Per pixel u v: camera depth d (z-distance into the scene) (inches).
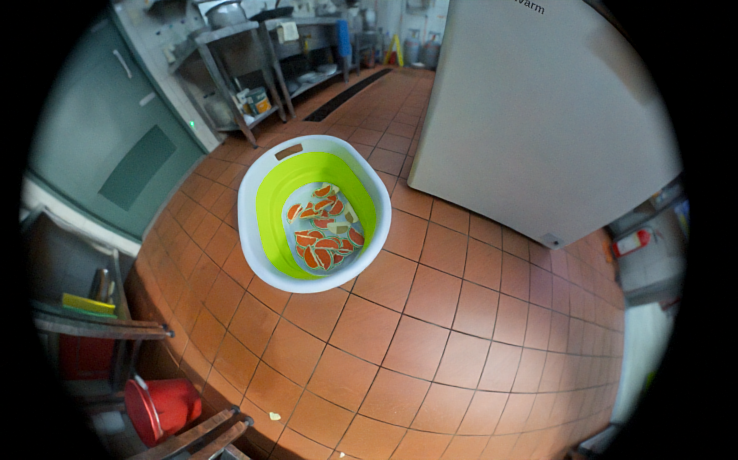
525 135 10.44
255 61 27.50
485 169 16.73
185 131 32.19
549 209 14.53
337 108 46.57
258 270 12.75
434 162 20.10
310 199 28.22
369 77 67.31
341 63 57.63
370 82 62.26
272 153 21.22
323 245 22.16
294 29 22.83
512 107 9.25
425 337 17.50
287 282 12.27
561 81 4.29
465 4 4.12
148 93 15.90
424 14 52.99
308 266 21.84
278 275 13.10
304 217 25.26
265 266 13.67
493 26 4.56
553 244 18.07
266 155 20.72
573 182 9.57
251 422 11.23
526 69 5.77
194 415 8.97
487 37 5.60
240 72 32.04
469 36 6.30
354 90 56.41
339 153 21.85
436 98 12.86
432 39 64.02
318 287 12.04
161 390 7.29
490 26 4.70
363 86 58.47
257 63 28.06
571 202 11.26
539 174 12.38
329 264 21.40
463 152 16.59
